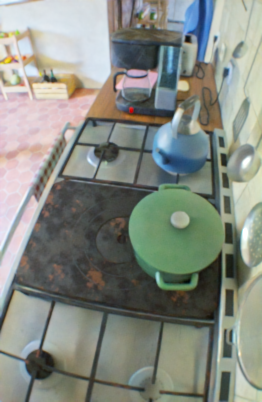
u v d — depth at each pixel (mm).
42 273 578
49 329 539
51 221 668
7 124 2435
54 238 637
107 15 2059
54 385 461
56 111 2550
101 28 2197
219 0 1248
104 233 651
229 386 426
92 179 760
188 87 1141
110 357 508
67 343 522
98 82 2777
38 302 578
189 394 423
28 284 559
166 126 749
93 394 455
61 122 2423
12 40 2065
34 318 553
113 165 855
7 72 2745
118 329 548
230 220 675
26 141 2253
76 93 2782
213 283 572
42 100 2705
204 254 497
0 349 498
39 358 475
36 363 468
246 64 688
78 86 2856
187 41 1231
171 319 522
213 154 839
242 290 534
